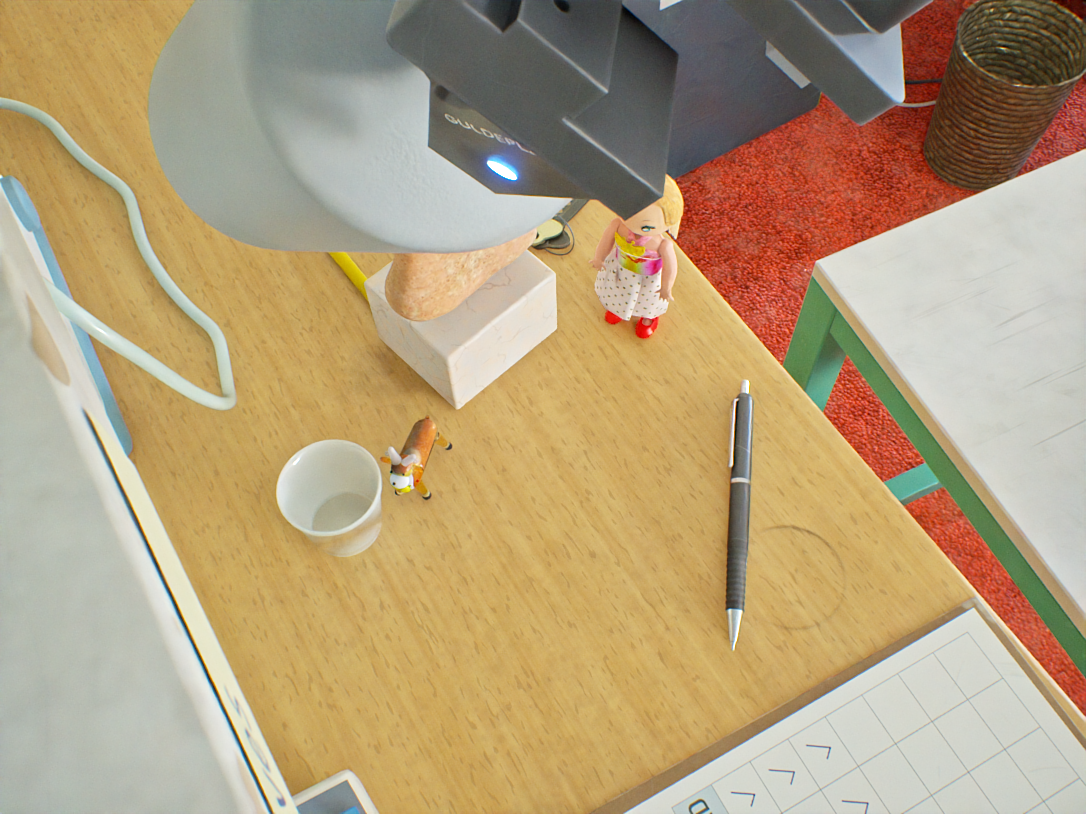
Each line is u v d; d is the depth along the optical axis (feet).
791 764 1.490
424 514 1.708
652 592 1.634
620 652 1.588
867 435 4.935
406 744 1.530
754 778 1.482
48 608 0.332
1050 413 2.193
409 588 1.646
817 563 1.650
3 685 0.320
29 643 0.327
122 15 2.311
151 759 0.308
